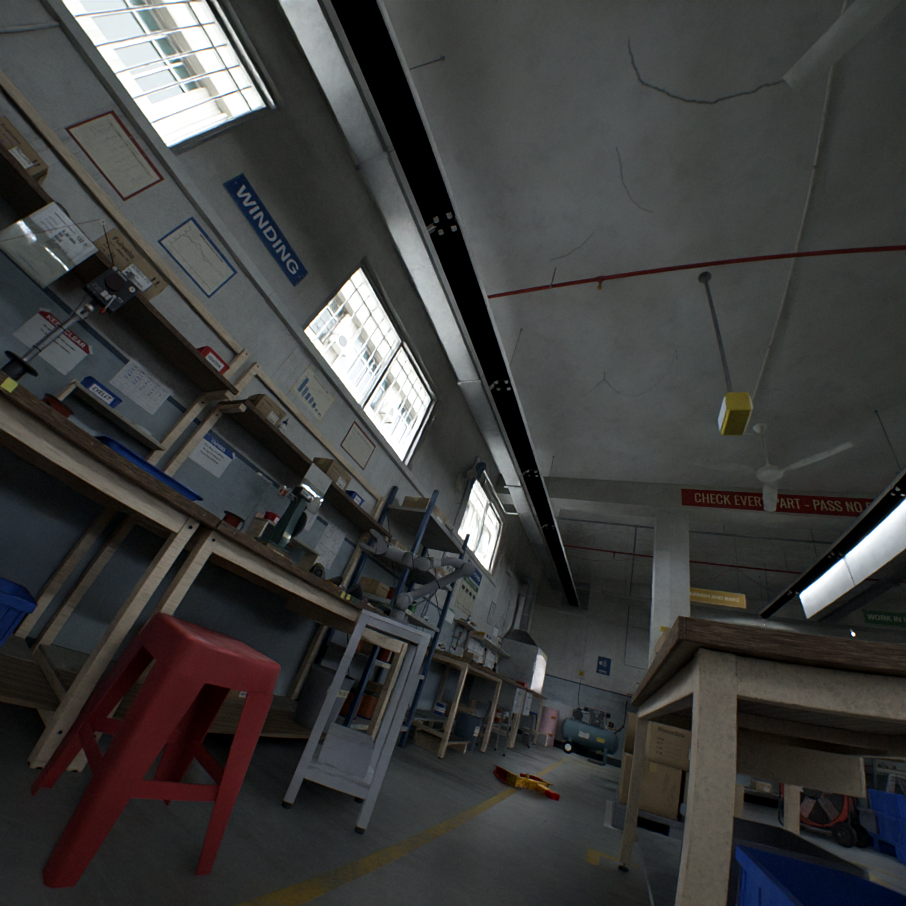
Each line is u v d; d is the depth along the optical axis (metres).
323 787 1.324
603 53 1.619
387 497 3.012
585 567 7.446
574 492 4.773
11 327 1.041
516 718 4.341
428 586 1.642
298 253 2.121
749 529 4.576
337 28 1.826
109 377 1.328
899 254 1.775
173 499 0.940
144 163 1.350
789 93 1.460
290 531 1.514
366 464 2.759
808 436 3.098
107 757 0.564
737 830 1.004
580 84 1.764
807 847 0.796
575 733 5.718
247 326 1.861
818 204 1.784
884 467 3.025
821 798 2.862
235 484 1.838
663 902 0.718
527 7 1.552
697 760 0.413
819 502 3.519
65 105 1.070
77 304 1.211
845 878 0.554
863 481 3.257
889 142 1.420
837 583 3.237
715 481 4.043
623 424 3.802
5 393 0.628
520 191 2.331
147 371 1.451
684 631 0.486
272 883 0.675
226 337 1.729
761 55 1.389
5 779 0.579
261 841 0.819
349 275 2.603
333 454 2.421
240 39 1.674
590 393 3.605
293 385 2.145
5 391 0.624
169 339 1.363
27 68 0.953
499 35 1.685
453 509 4.110
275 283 1.995
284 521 1.523
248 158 1.777
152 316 1.267
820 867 0.581
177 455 1.531
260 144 1.828
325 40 1.569
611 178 2.097
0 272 0.996
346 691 1.787
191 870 0.609
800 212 1.855
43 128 1.009
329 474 2.131
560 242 2.525
